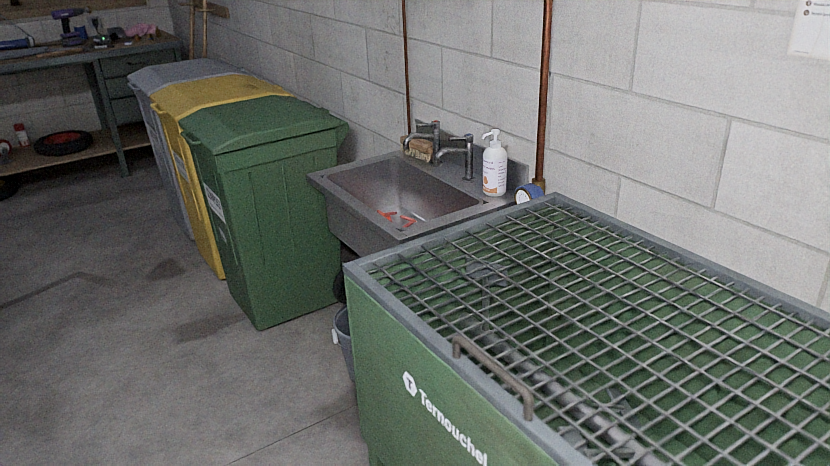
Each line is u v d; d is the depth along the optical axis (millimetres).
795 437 1197
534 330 1732
